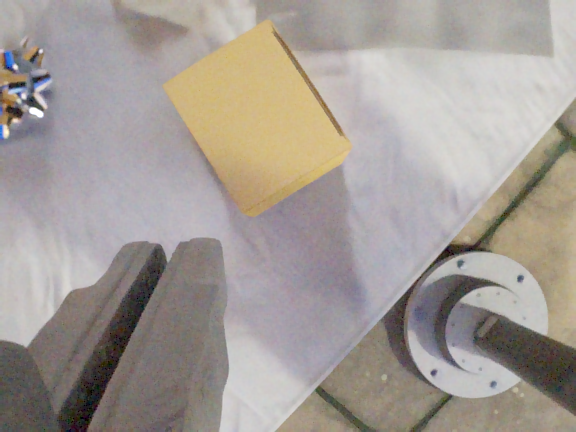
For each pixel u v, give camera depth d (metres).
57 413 0.082
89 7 0.461
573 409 0.724
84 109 0.472
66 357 0.096
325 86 0.469
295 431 1.324
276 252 0.485
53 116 0.472
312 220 0.482
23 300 0.491
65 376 0.091
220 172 0.379
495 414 1.318
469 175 0.476
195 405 0.091
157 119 0.473
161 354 0.096
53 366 0.093
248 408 0.500
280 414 0.500
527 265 1.277
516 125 0.471
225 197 0.480
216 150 0.377
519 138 0.472
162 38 0.465
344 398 1.314
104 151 0.476
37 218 0.482
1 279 0.489
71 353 0.097
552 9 0.458
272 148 0.376
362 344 1.300
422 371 1.258
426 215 0.481
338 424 1.322
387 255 0.484
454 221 0.481
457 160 0.475
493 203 1.263
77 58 0.466
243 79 0.371
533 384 0.884
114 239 0.484
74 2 0.460
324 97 0.470
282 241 0.484
